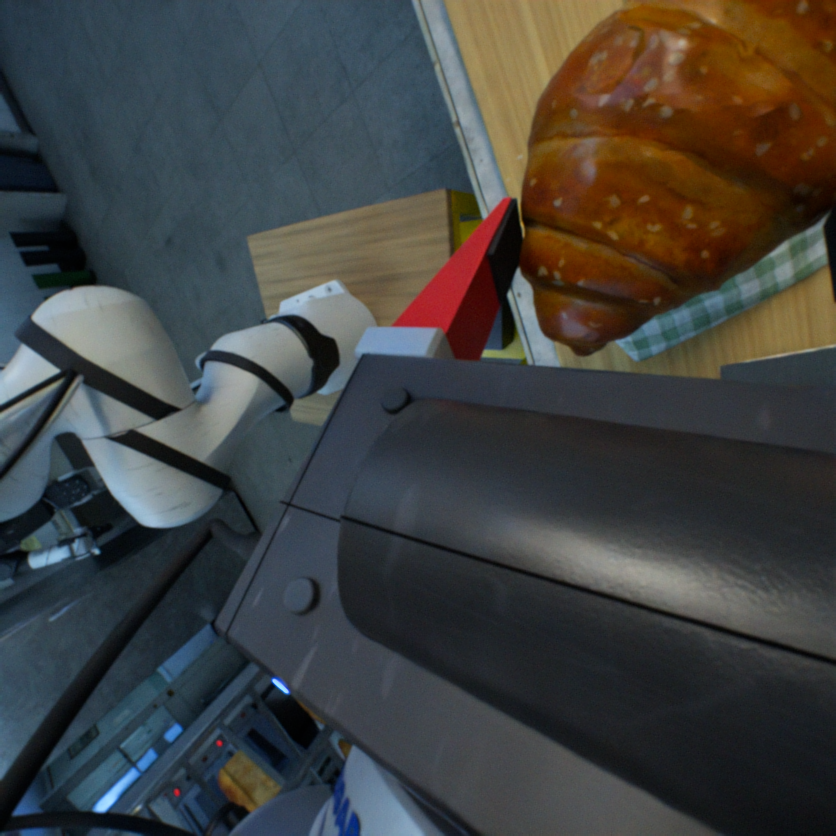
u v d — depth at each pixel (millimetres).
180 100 1436
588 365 297
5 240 2438
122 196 1959
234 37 1186
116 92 1628
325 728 1049
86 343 285
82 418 296
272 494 2444
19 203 2180
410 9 889
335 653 53
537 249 117
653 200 88
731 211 85
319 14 1011
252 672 3367
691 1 75
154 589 93
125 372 302
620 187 90
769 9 70
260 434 2195
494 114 258
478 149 292
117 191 1966
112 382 292
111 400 300
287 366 441
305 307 506
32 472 304
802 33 69
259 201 1436
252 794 1016
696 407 51
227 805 70
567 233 106
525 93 243
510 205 123
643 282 102
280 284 635
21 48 1907
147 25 1364
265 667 57
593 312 118
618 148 88
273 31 1105
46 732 67
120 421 307
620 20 83
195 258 1825
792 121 72
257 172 1380
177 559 99
